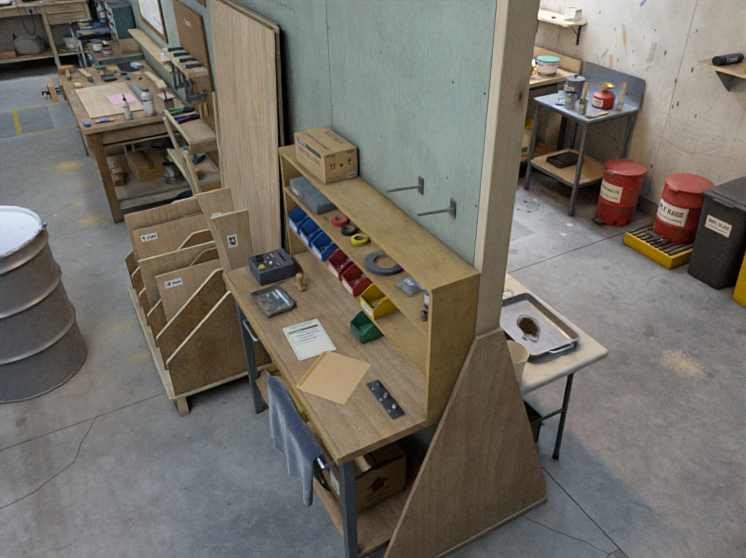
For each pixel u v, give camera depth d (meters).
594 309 3.976
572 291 4.141
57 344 3.363
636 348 3.660
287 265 2.734
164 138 6.028
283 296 2.645
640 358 3.588
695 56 4.254
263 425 3.194
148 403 3.331
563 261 4.446
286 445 2.197
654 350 3.644
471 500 2.459
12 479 2.931
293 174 2.721
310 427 2.577
